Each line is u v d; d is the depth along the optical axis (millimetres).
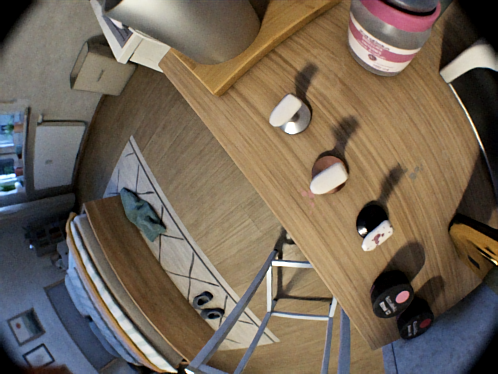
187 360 966
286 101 119
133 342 942
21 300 965
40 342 863
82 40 741
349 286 150
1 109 491
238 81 160
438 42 69
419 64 88
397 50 66
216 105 172
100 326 1284
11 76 423
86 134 1609
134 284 1111
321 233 155
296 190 158
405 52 64
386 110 115
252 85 155
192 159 1105
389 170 123
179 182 1171
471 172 83
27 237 1424
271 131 157
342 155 138
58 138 1213
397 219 125
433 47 74
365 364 853
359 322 149
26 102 685
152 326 1008
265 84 151
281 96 148
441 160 99
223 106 170
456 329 84
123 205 1361
